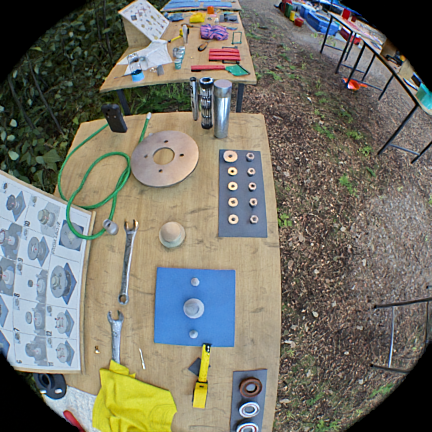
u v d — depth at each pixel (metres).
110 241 0.536
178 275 0.497
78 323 0.435
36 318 0.341
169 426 0.351
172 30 1.021
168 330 0.450
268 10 3.183
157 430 0.336
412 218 1.381
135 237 0.541
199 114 0.694
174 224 0.522
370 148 1.596
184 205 0.572
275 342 0.449
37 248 0.389
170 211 0.566
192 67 0.779
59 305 0.405
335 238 1.326
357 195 1.427
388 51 1.072
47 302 0.379
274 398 0.391
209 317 0.462
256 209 0.565
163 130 0.668
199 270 0.501
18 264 0.337
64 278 0.437
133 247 0.531
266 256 0.525
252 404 0.367
